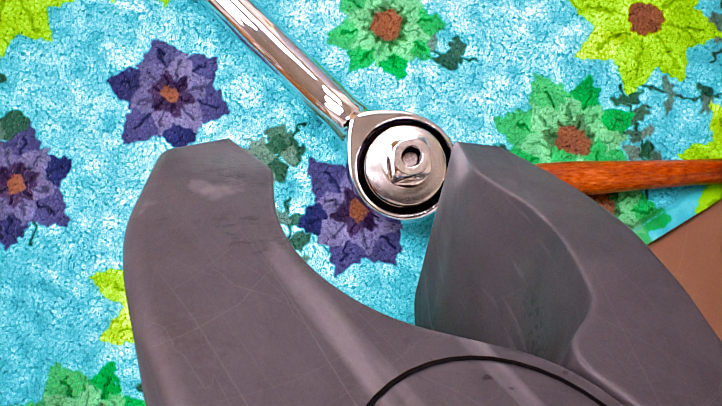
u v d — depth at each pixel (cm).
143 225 8.6
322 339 6.8
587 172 21.1
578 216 10.1
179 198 9.5
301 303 7.2
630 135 22.7
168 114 22.5
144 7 22.9
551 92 22.8
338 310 7.2
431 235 15.9
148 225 8.6
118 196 22.2
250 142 22.5
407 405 6.2
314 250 22.1
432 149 19.9
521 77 22.8
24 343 21.7
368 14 22.9
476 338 12.6
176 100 22.6
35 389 21.6
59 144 22.4
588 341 7.3
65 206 22.2
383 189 19.7
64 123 22.4
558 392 6.6
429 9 23.0
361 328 7.0
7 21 22.7
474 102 22.7
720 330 22.5
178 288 7.2
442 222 14.6
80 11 22.8
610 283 8.4
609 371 6.9
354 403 6.1
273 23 21.1
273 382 6.2
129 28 22.8
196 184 10.1
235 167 10.9
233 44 22.8
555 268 9.5
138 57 22.7
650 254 9.2
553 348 9.3
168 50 22.7
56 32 22.7
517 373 6.7
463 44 22.9
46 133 22.4
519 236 10.7
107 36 22.7
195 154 11.6
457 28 22.9
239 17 20.8
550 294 9.6
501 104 22.7
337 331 6.9
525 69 22.8
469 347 7.0
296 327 6.9
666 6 23.1
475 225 12.1
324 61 22.8
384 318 7.2
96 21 22.8
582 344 7.3
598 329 7.5
